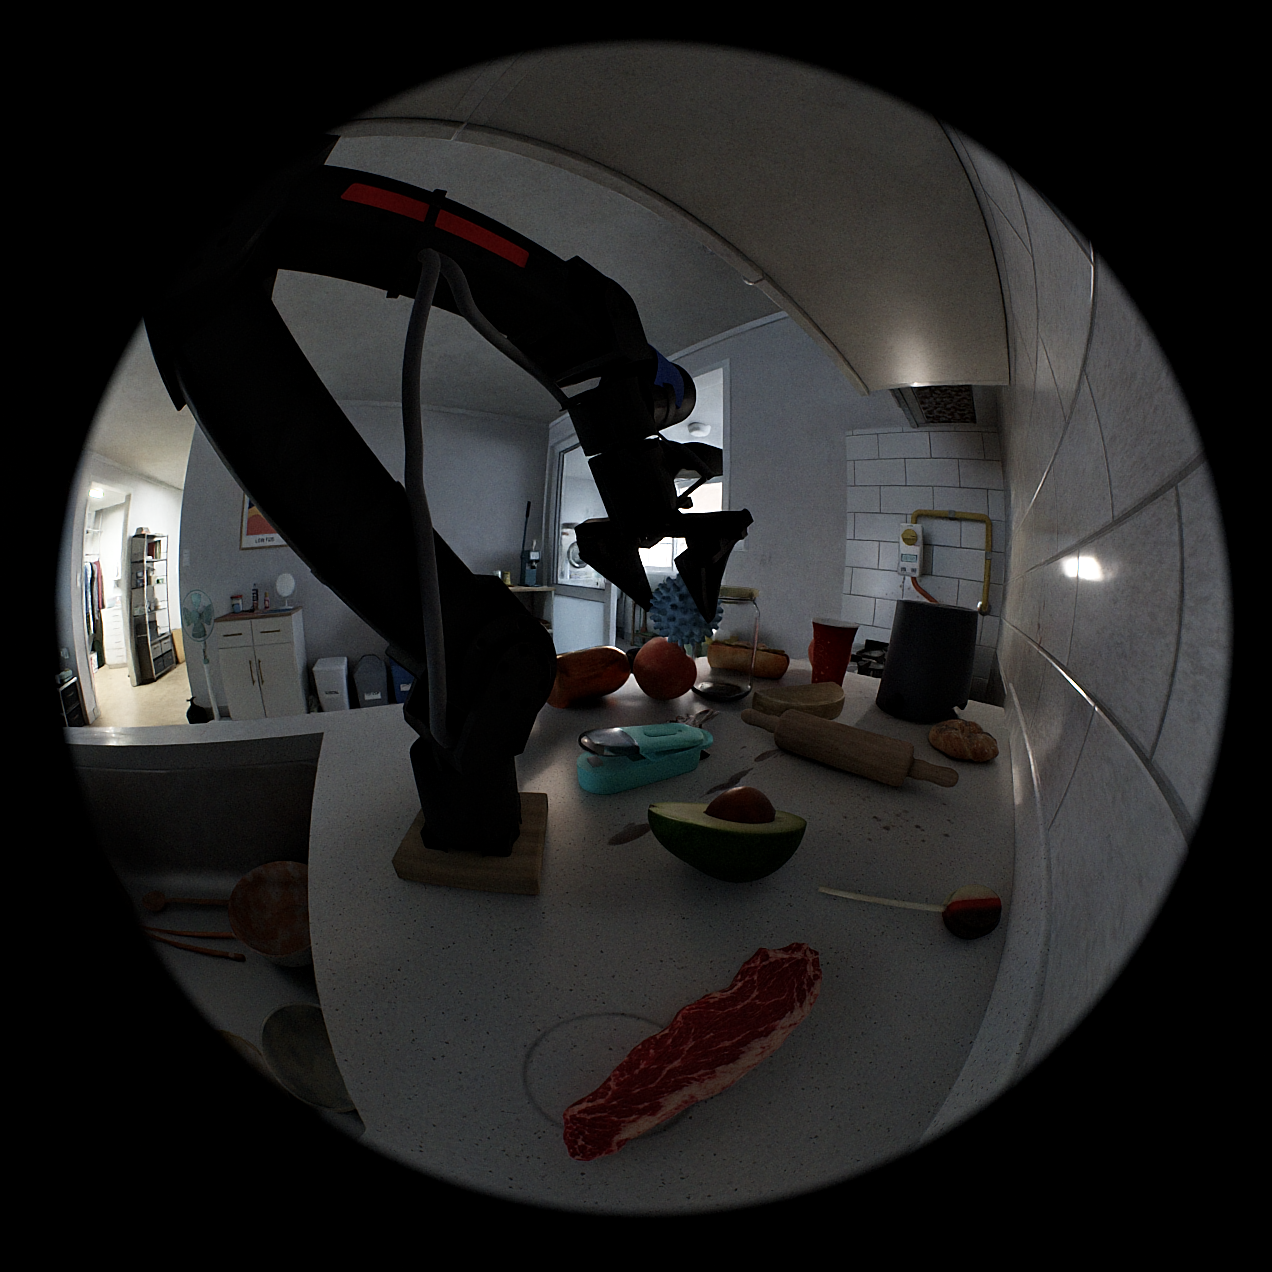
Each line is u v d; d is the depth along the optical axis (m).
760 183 0.159
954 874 0.150
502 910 0.151
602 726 0.406
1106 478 0.078
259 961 0.109
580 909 0.160
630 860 0.203
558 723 0.405
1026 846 0.124
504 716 0.168
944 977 0.081
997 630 0.815
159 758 0.130
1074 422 0.107
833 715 0.424
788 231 0.223
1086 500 0.116
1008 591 0.634
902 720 0.419
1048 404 0.157
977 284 0.174
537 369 0.192
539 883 0.170
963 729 0.322
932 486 0.938
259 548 1.597
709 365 1.592
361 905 0.123
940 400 0.710
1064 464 0.153
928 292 0.237
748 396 1.463
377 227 0.064
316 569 0.106
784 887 0.175
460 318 1.263
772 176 0.145
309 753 0.282
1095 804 0.063
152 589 1.514
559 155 0.126
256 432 0.067
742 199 0.187
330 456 0.095
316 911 0.104
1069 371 0.085
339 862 0.146
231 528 1.410
